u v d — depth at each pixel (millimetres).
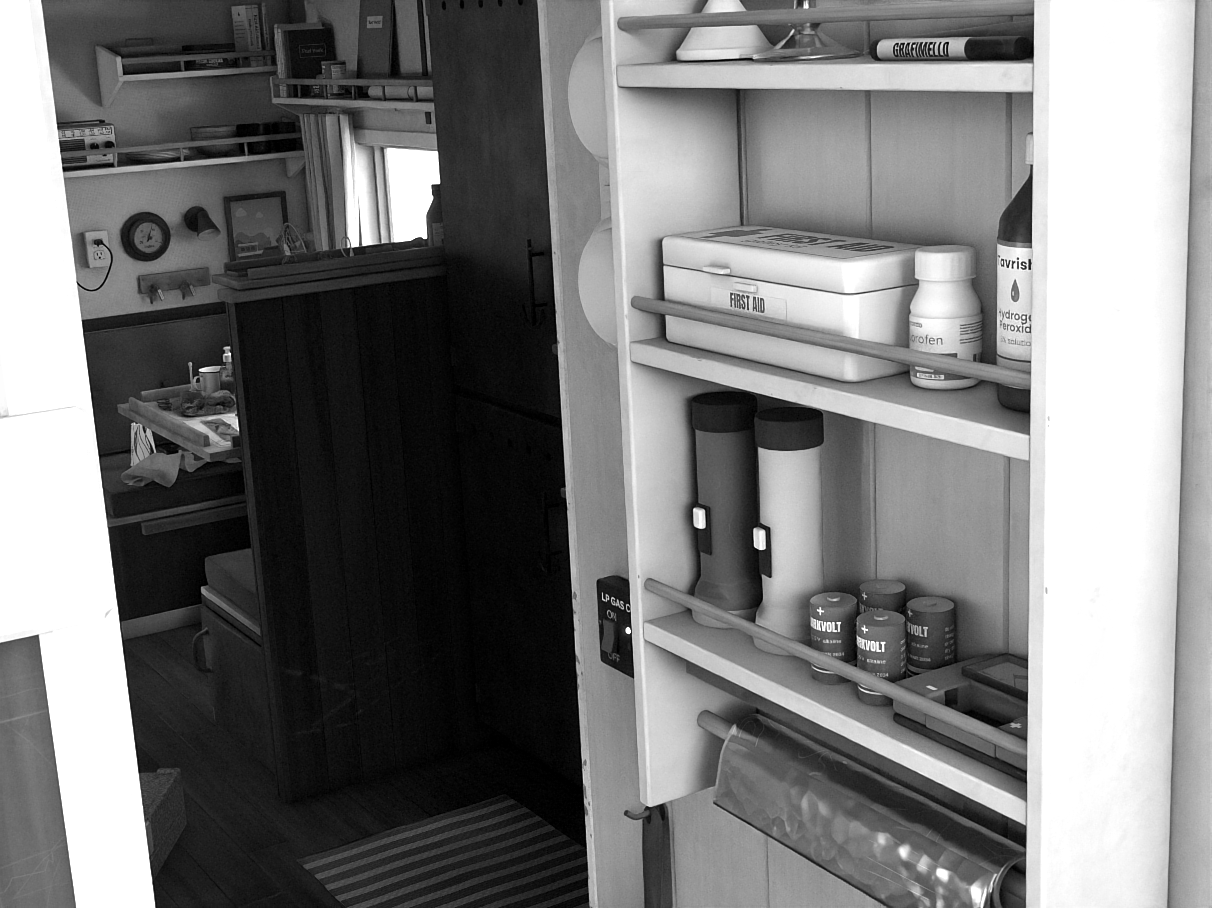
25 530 311
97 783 331
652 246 1362
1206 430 1046
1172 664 1093
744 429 1365
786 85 1146
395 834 4051
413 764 4417
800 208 1338
